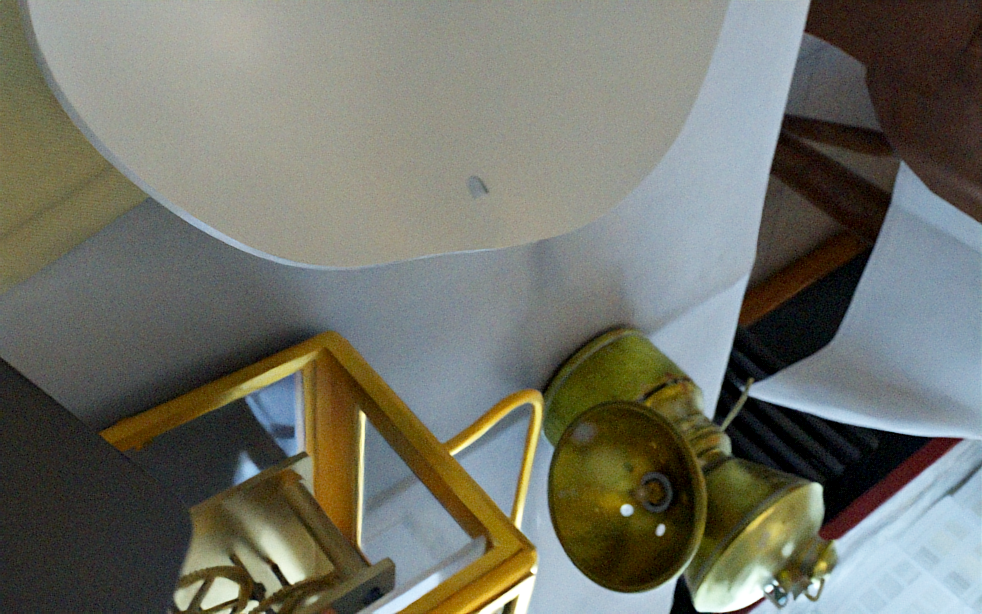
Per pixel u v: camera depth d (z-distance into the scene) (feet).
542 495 1.234
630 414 0.929
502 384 1.010
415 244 0.603
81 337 0.646
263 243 0.500
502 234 0.641
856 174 3.903
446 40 0.622
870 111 6.695
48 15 0.406
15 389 0.251
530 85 0.658
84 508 0.259
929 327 3.391
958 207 1.307
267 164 0.530
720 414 5.800
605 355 1.043
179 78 0.481
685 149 0.953
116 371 0.683
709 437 0.997
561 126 0.675
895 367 3.598
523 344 0.990
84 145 0.559
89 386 0.676
